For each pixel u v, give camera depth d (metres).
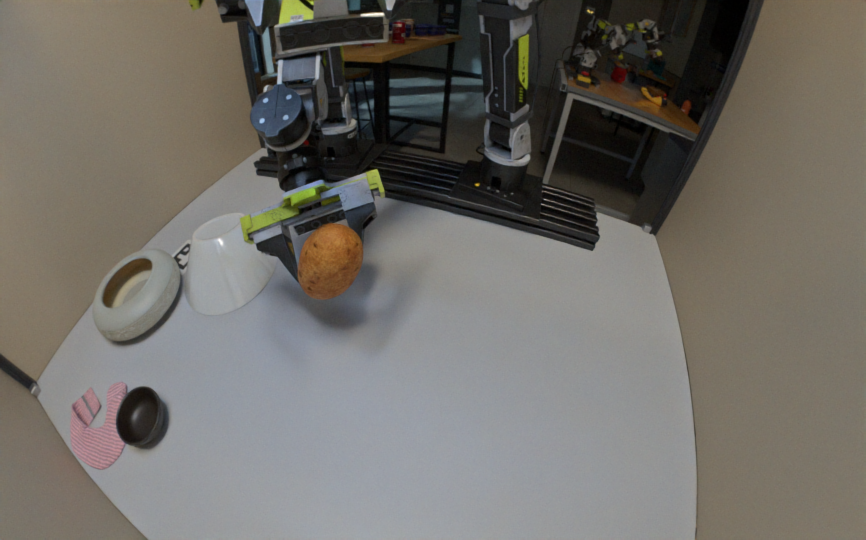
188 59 0.476
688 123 1.344
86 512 0.166
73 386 0.318
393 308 0.494
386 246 0.583
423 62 4.466
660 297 0.554
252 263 0.483
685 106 1.800
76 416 0.271
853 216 0.153
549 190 0.688
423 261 0.564
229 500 0.285
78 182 0.342
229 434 0.339
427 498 0.321
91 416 0.295
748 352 0.311
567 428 0.384
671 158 0.967
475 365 0.440
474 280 0.544
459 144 2.613
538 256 0.597
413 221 0.636
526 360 0.450
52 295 0.331
